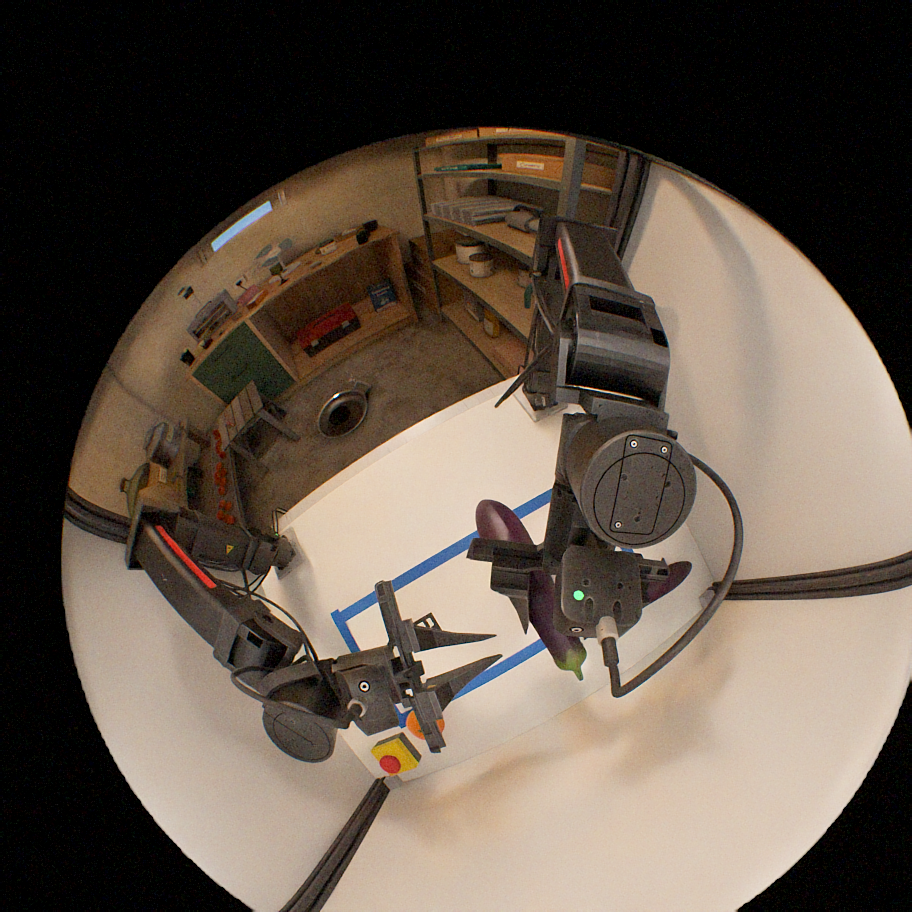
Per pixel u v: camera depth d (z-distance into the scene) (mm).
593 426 153
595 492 141
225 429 1112
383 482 606
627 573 178
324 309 1455
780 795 78
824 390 124
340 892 132
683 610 580
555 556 242
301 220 400
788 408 211
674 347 343
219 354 815
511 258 1099
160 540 169
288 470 1545
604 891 105
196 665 276
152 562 161
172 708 169
